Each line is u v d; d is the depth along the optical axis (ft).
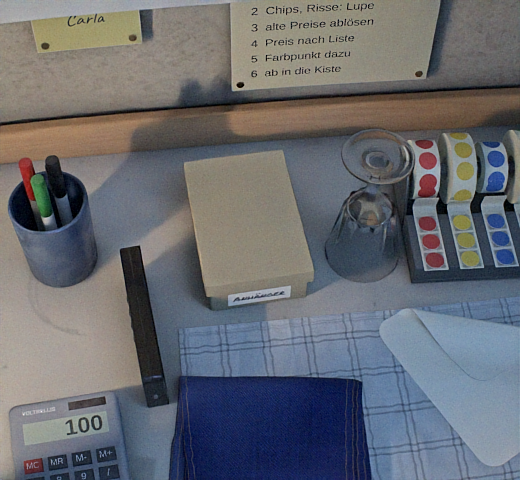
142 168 3.165
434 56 3.078
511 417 2.583
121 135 3.128
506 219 2.909
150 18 2.817
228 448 2.507
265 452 2.499
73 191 2.789
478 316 2.802
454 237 2.865
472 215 2.920
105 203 3.072
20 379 2.672
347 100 3.136
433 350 2.725
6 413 2.604
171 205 3.067
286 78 3.045
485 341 2.717
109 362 2.710
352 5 2.809
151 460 2.523
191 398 2.579
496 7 2.914
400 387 2.657
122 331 2.775
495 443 2.537
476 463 2.507
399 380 2.670
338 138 3.250
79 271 2.822
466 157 2.829
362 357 2.719
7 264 2.922
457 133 2.904
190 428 2.546
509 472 2.489
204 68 3.020
